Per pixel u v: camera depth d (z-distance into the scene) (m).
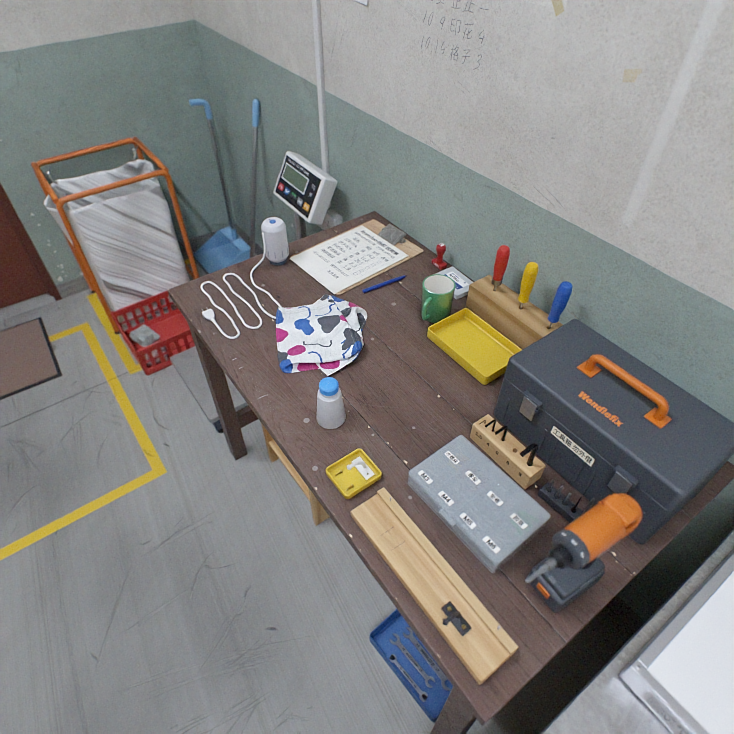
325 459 1.032
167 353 2.200
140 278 2.343
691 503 0.966
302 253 1.511
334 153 1.746
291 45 1.680
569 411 0.906
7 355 2.285
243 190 2.588
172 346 2.330
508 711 1.381
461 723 0.912
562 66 0.967
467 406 1.125
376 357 1.228
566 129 1.014
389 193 1.586
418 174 1.437
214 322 1.301
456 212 1.376
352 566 1.649
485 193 1.262
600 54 0.902
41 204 2.270
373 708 1.386
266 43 1.803
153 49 2.177
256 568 1.644
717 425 0.873
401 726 1.358
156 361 2.234
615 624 1.530
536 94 1.035
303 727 1.357
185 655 1.473
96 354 2.300
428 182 1.416
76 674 1.441
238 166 2.506
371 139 1.544
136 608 1.561
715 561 0.891
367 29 1.356
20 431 2.012
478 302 1.309
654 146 0.893
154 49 2.179
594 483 0.933
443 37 1.164
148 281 2.371
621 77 0.889
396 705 1.390
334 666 1.454
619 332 1.115
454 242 1.435
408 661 1.459
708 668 0.731
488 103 1.140
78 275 2.549
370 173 1.624
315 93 1.685
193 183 2.621
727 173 0.820
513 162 1.153
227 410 1.729
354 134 1.605
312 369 1.199
